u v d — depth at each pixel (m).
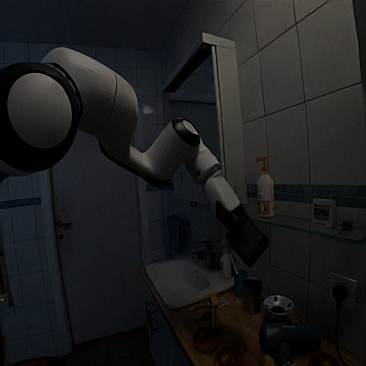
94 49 1.753
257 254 0.524
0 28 1.295
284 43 0.696
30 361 1.006
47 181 1.623
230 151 0.942
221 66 0.918
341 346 0.560
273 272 0.849
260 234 0.536
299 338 0.560
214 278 1.103
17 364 0.977
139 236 2.064
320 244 0.636
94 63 0.297
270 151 0.828
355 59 0.484
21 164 0.186
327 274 0.613
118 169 1.967
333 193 0.586
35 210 1.584
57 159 0.210
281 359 0.521
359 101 0.489
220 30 1.054
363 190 0.501
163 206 2.076
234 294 0.965
